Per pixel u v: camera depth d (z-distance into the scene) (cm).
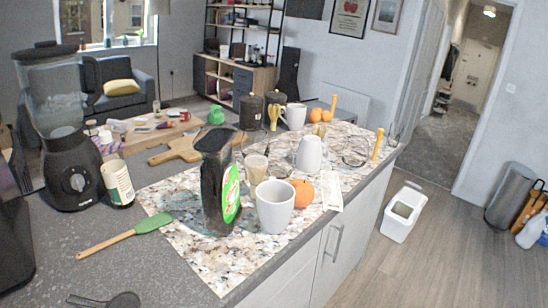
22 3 120.6
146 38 283.9
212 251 43.8
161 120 188.5
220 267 41.1
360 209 96.3
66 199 36.1
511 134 212.1
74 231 34.7
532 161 207.8
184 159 67.1
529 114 198.5
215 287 37.2
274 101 99.6
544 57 177.4
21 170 45.1
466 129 510.9
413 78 257.9
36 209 33.7
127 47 253.3
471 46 660.9
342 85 287.3
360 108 273.7
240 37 347.6
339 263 101.5
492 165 229.4
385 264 159.7
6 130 123.3
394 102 261.3
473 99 705.3
